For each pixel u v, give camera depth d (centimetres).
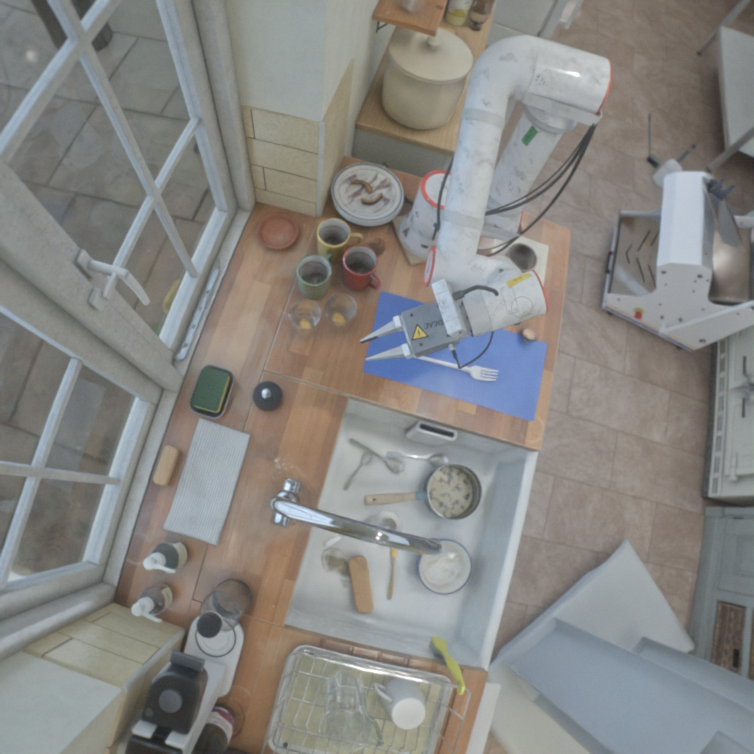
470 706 101.3
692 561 205.9
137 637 84.3
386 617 129.1
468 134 77.1
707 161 275.1
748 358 201.5
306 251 125.3
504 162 95.7
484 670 105.3
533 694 161.4
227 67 79.4
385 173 130.0
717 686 137.8
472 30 155.2
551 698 137.0
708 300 187.2
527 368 123.9
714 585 193.3
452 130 140.4
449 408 119.0
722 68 272.5
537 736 165.8
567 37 289.3
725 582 187.8
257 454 111.2
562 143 259.9
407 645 116.4
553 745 165.4
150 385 103.7
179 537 104.3
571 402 218.9
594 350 227.2
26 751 44.7
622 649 132.0
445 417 118.3
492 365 123.0
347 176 128.5
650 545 205.8
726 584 186.9
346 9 79.0
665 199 192.0
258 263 123.0
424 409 118.2
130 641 81.1
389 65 123.1
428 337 82.1
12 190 45.5
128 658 73.7
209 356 115.6
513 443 119.0
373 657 102.3
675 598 200.5
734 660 181.3
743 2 268.2
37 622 66.6
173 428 110.3
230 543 105.4
